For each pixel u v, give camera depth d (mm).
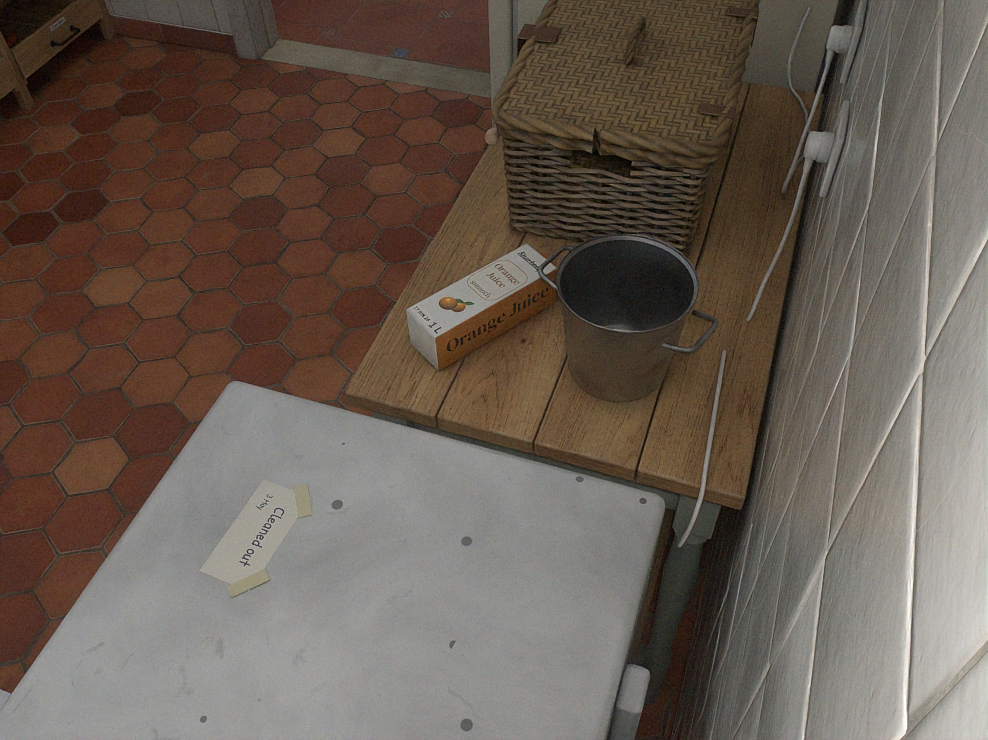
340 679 904
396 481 1058
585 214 1356
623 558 983
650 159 1225
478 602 954
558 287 1111
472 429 1176
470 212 1454
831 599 426
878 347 468
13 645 1843
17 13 3361
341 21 3478
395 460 1077
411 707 883
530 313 1286
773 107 1621
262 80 3220
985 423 260
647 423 1165
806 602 498
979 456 258
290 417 1125
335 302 2470
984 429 260
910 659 277
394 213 2709
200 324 2429
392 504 1037
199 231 2683
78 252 2637
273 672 911
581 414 1177
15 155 2966
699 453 1131
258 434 1109
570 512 1023
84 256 2624
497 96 1281
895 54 732
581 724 867
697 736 1029
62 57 3366
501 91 1285
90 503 2063
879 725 293
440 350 1203
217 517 1033
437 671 906
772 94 1648
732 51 1343
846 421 512
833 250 843
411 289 1341
